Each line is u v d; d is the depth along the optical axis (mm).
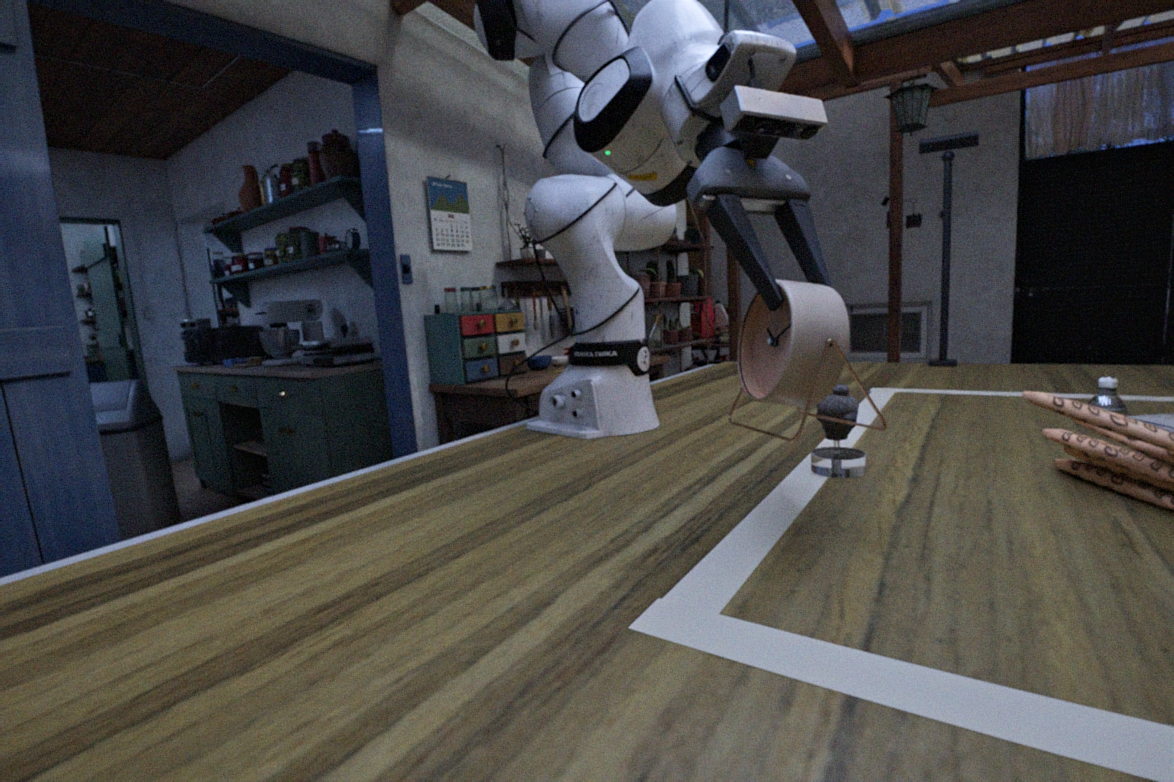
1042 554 393
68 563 489
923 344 5478
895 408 913
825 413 596
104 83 2988
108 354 4961
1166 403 819
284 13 1730
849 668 289
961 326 5213
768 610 350
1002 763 221
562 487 620
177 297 4593
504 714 273
